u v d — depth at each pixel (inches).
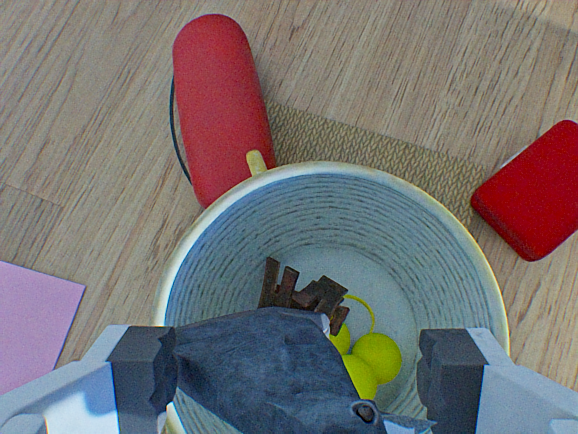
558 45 14.30
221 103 12.80
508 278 12.62
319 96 14.55
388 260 11.77
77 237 14.03
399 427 3.59
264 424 3.70
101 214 14.16
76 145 14.85
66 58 15.76
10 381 13.01
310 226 11.52
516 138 13.64
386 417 3.60
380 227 10.81
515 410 3.50
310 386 3.87
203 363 4.29
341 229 11.57
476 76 14.26
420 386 4.37
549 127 13.64
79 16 16.17
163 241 13.76
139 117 14.92
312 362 4.06
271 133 14.22
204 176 12.50
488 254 12.84
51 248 14.01
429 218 8.68
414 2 15.14
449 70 14.40
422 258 10.41
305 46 15.07
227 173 12.28
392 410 10.91
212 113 12.80
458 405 3.83
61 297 13.51
